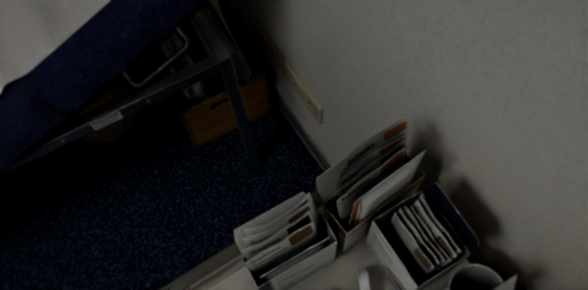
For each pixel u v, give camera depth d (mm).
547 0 493
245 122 1364
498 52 597
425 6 678
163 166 1656
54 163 1676
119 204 1610
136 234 1569
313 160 1643
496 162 725
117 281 1515
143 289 1502
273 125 1700
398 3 734
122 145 1693
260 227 724
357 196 717
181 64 1507
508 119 647
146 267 1527
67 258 1549
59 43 943
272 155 1656
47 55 949
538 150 627
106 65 924
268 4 1278
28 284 1522
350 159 702
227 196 1606
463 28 631
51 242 1570
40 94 940
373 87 967
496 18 570
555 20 497
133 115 1680
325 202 775
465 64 667
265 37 1432
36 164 1677
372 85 966
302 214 726
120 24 898
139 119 1729
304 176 1622
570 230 654
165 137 1698
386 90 922
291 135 1682
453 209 723
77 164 1672
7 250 1566
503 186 742
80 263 1541
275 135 1685
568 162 589
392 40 806
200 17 1146
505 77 609
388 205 787
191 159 1662
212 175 1637
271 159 1651
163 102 1752
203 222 1575
